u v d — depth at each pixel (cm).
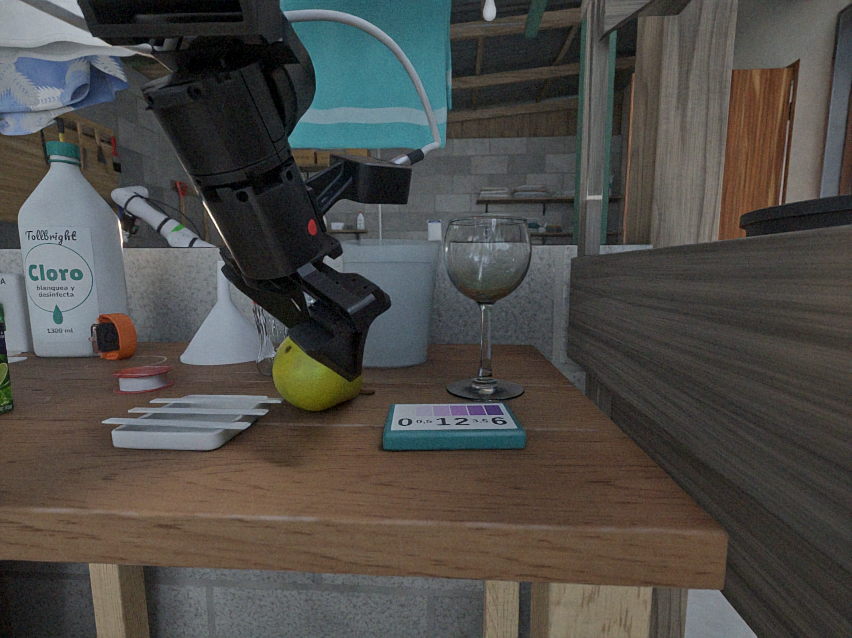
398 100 116.0
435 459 24.6
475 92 407.6
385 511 19.3
